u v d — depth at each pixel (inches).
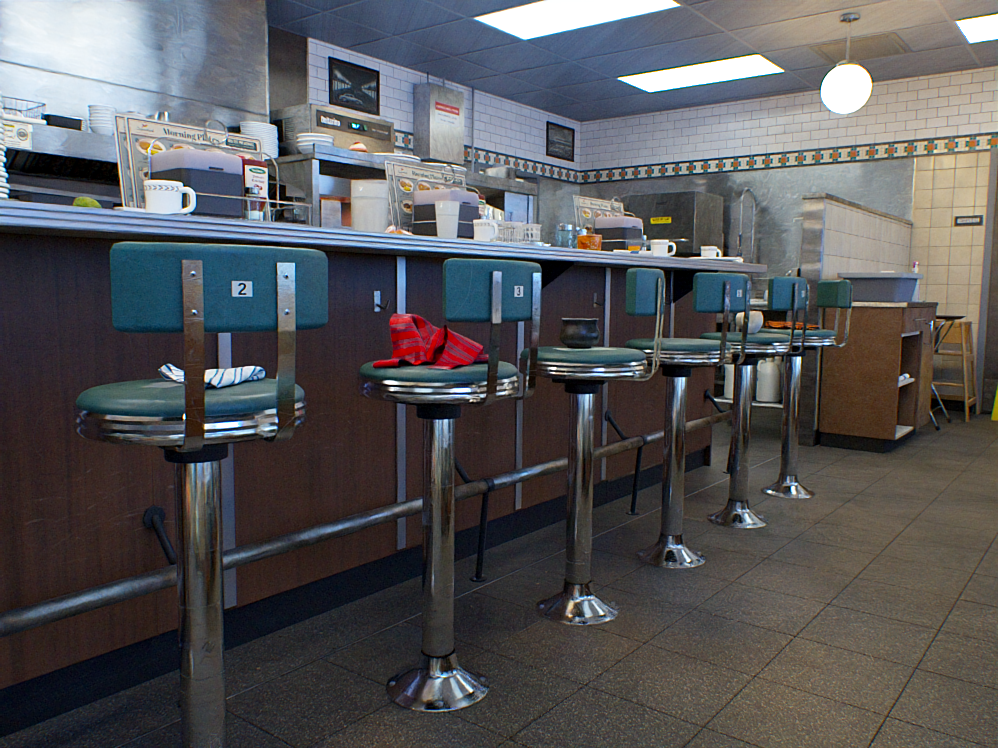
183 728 56.54
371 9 207.24
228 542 82.22
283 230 72.62
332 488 92.90
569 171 338.71
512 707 73.86
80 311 69.39
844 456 189.36
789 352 125.16
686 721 71.90
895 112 269.76
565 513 134.47
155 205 72.30
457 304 65.04
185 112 184.37
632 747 67.62
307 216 110.45
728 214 306.79
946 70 257.62
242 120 195.97
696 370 168.06
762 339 125.22
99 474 71.66
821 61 249.25
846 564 113.87
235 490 82.76
